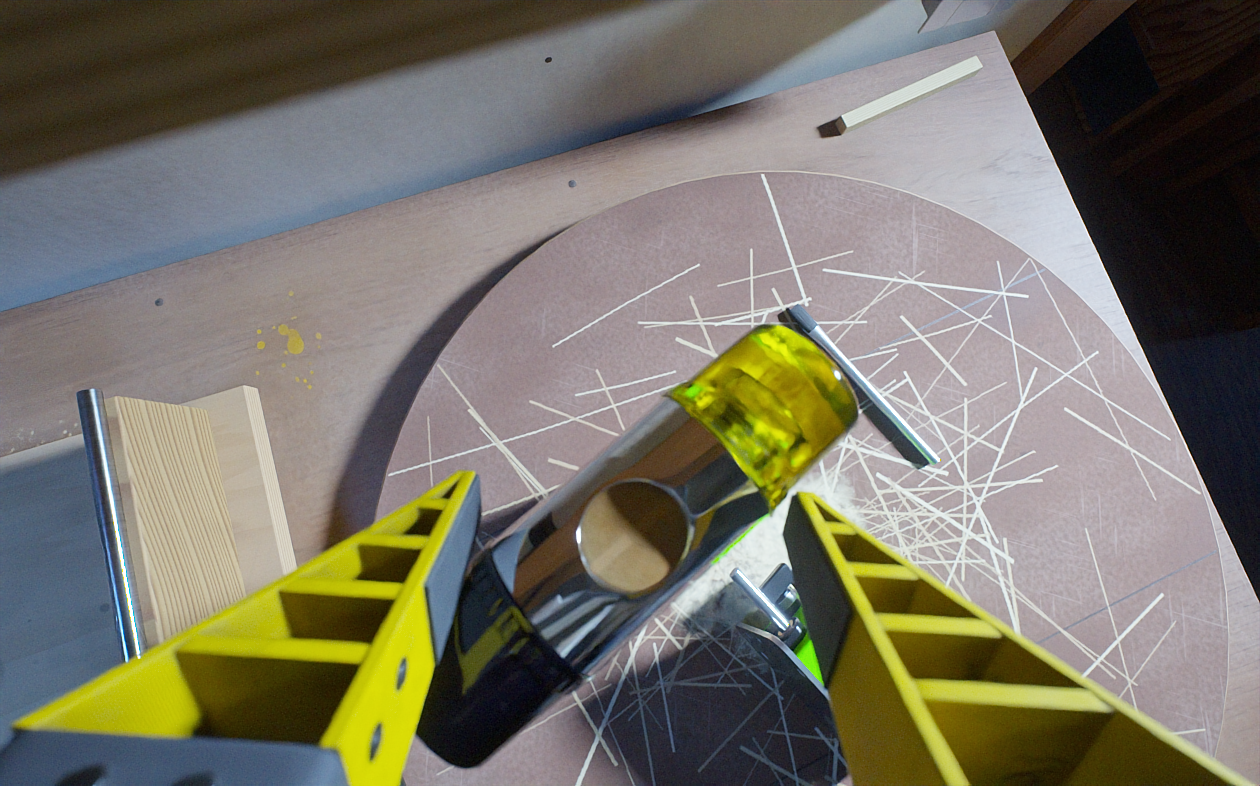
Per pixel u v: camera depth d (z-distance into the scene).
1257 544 1.311
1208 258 1.417
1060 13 0.528
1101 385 0.427
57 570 0.408
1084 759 0.086
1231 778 0.072
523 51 0.372
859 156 0.481
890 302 0.438
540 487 0.415
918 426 0.425
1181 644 0.399
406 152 0.436
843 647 0.101
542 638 0.113
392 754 0.089
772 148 0.481
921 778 0.075
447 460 0.416
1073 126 1.470
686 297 0.437
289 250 0.465
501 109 0.421
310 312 0.457
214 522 0.396
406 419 0.419
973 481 0.418
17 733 0.071
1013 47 0.564
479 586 0.119
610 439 0.421
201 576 0.369
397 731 0.090
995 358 0.431
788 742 0.391
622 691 0.395
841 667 0.102
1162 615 0.403
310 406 0.445
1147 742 0.079
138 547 0.332
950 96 0.490
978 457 0.421
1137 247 1.421
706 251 0.442
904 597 0.108
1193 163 1.295
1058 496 0.416
